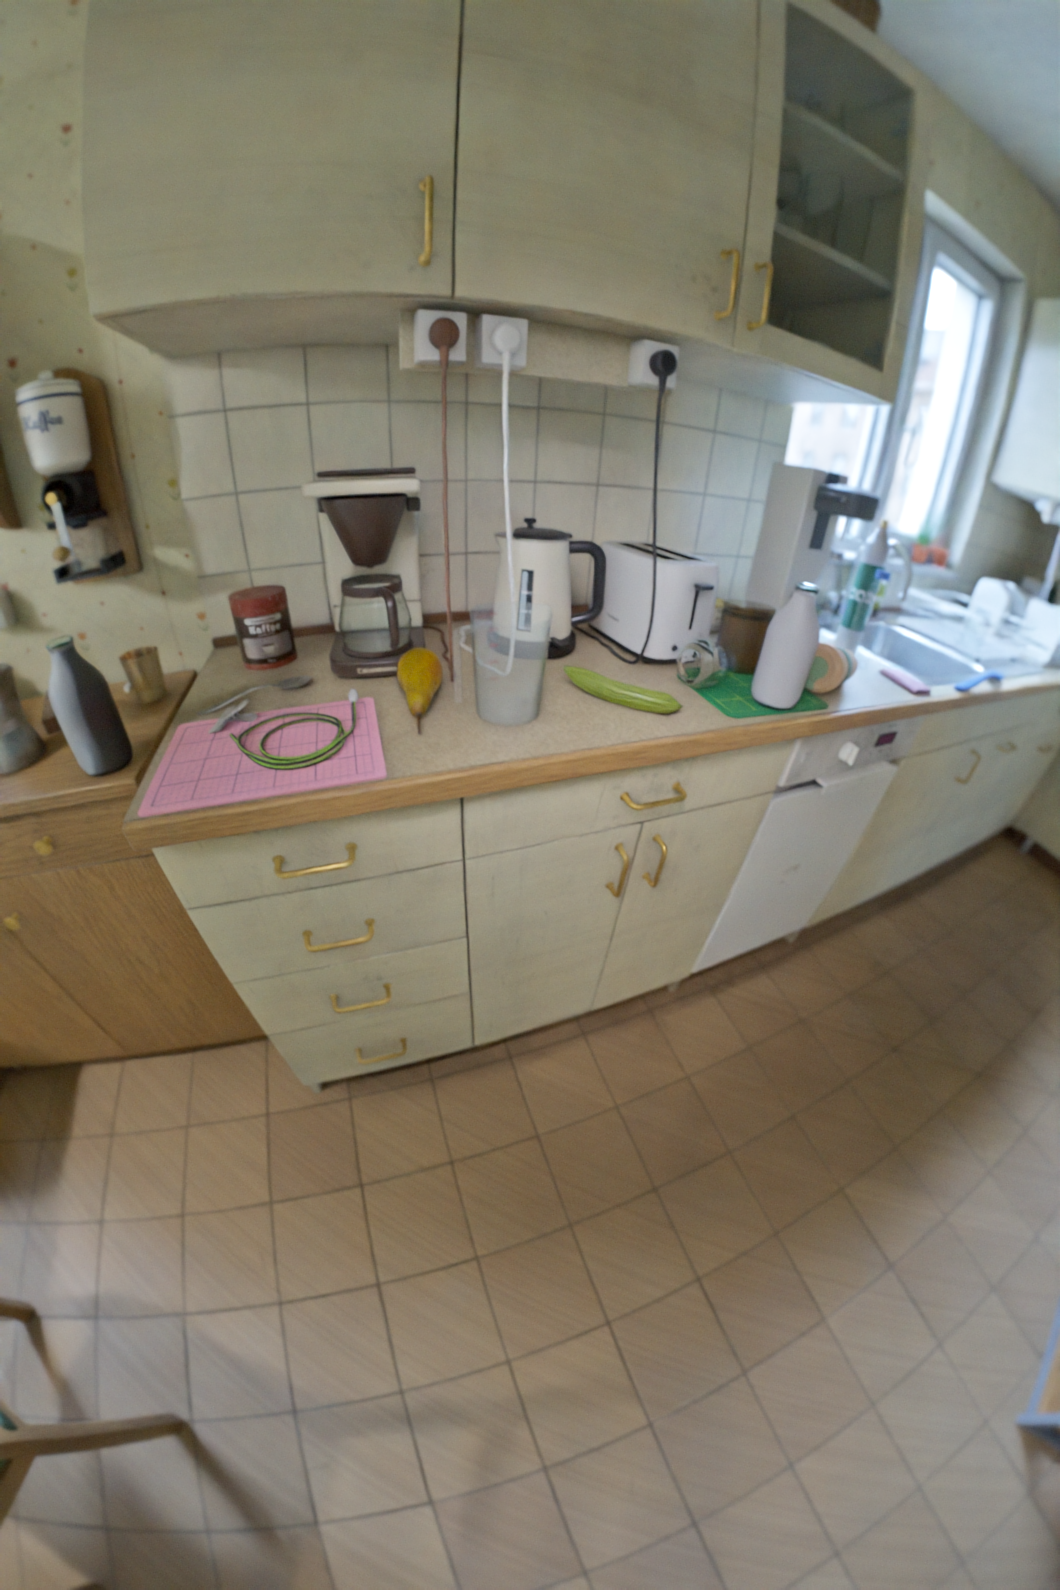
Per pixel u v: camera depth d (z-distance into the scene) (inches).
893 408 46.13
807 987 50.83
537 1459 18.36
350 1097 40.31
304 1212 31.64
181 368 24.95
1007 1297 21.80
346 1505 14.76
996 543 59.85
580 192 17.40
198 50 8.65
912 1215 29.80
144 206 12.47
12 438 22.85
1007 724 45.00
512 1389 22.36
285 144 12.85
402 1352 24.03
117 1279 24.08
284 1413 19.33
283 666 33.10
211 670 32.51
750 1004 49.39
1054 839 63.02
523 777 24.33
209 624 35.42
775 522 37.44
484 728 26.61
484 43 11.66
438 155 14.95
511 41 11.77
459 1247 30.69
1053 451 42.41
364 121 13.12
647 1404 21.21
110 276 13.73
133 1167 31.72
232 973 26.77
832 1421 18.12
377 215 16.07
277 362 26.95
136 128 10.08
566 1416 20.80
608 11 11.10
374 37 10.49
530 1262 29.96
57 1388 15.89
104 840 25.77
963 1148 33.67
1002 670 44.24
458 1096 41.19
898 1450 15.04
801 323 33.38
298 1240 29.77
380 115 13.11
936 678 38.33
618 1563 12.11
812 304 31.30
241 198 13.79
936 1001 47.79
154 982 33.58
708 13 11.28
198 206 13.36
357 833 23.94
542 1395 22.03
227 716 25.78
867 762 36.43
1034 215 29.30
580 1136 38.48
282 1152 35.42
